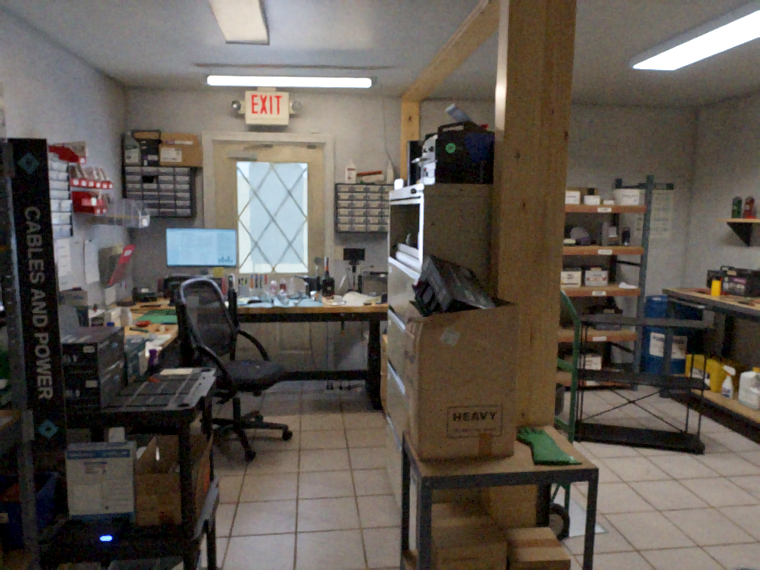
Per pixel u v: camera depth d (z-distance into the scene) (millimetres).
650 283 5140
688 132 4989
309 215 4690
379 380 4383
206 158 4499
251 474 3159
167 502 1838
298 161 4619
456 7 2596
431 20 2777
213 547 2194
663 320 3589
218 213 4609
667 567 2367
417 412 1871
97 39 3149
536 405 2192
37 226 1570
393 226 3036
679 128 4974
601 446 3586
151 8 2651
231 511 2769
